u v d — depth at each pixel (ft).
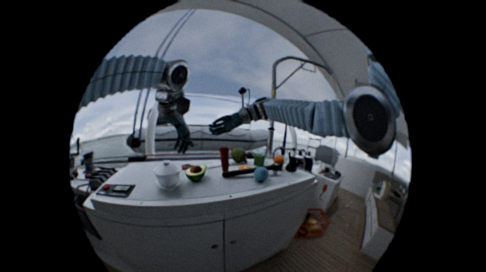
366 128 0.181
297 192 1.503
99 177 0.490
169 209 0.710
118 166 1.323
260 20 0.885
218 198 0.940
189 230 0.827
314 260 1.808
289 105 0.627
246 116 1.063
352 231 2.243
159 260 0.711
